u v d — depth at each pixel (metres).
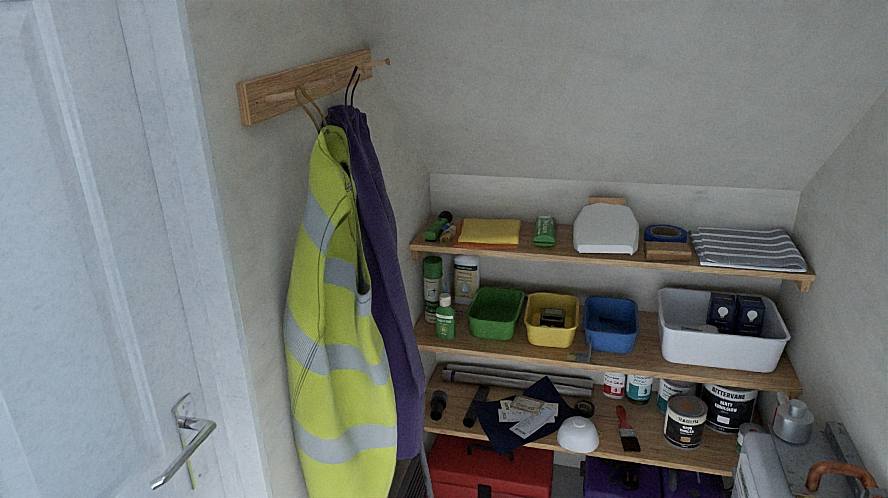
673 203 1.741
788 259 1.507
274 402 1.038
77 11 0.687
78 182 0.716
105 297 0.769
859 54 1.116
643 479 1.883
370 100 1.363
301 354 0.985
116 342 0.792
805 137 1.399
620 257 1.609
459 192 1.886
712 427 1.806
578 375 2.038
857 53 1.114
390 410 1.106
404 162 1.634
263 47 0.924
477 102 1.459
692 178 1.669
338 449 1.068
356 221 0.968
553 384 1.983
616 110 1.406
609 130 1.493
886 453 1.087
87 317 0.735
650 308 1.883
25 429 0.663
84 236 0.728
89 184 0.725
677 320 1.808
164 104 0.788
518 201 1.851
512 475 1.923
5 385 0.637
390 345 1.318
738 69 1.205
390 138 1.512
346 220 0.962
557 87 1.352
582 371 2.028
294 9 1.006
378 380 1.058
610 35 1.165
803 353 1.537
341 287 1.023
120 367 0.800
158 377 0.862
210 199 0.829
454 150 1.715
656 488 1.848
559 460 2.195
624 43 1.181
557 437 1.788
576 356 1.663
